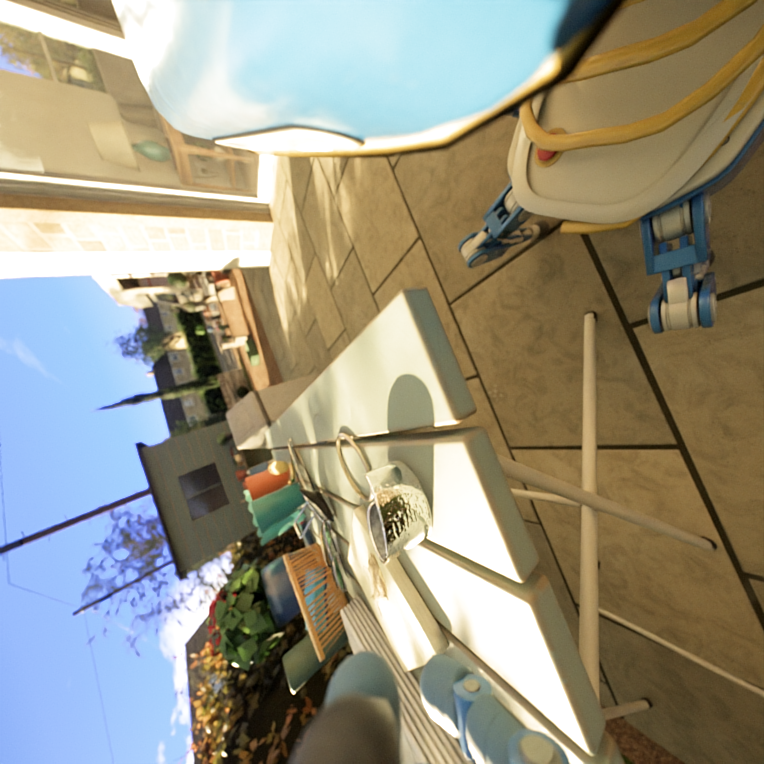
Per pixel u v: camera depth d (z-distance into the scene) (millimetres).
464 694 100
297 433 453
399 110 57
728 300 478
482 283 864
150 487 3425
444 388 120
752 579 556
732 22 260
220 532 3733
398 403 154
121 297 10210
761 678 588
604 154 358
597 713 116
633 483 680
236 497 3928
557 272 682
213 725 2021
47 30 1093
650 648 766
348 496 303
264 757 1779
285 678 2140
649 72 308
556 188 411
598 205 372
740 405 501
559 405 775
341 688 66
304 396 336
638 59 263
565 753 75
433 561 176
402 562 223
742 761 662
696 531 606
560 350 730
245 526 3894
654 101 311
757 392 481
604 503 395
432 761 229
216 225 2149
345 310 1714
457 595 163
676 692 742
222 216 2130
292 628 2710
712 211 463
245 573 739
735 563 570
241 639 644
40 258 1864
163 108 138
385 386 161
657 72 304
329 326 2002
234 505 3891
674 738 784
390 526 145
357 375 189
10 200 1527
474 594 147
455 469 129
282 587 733
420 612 203
